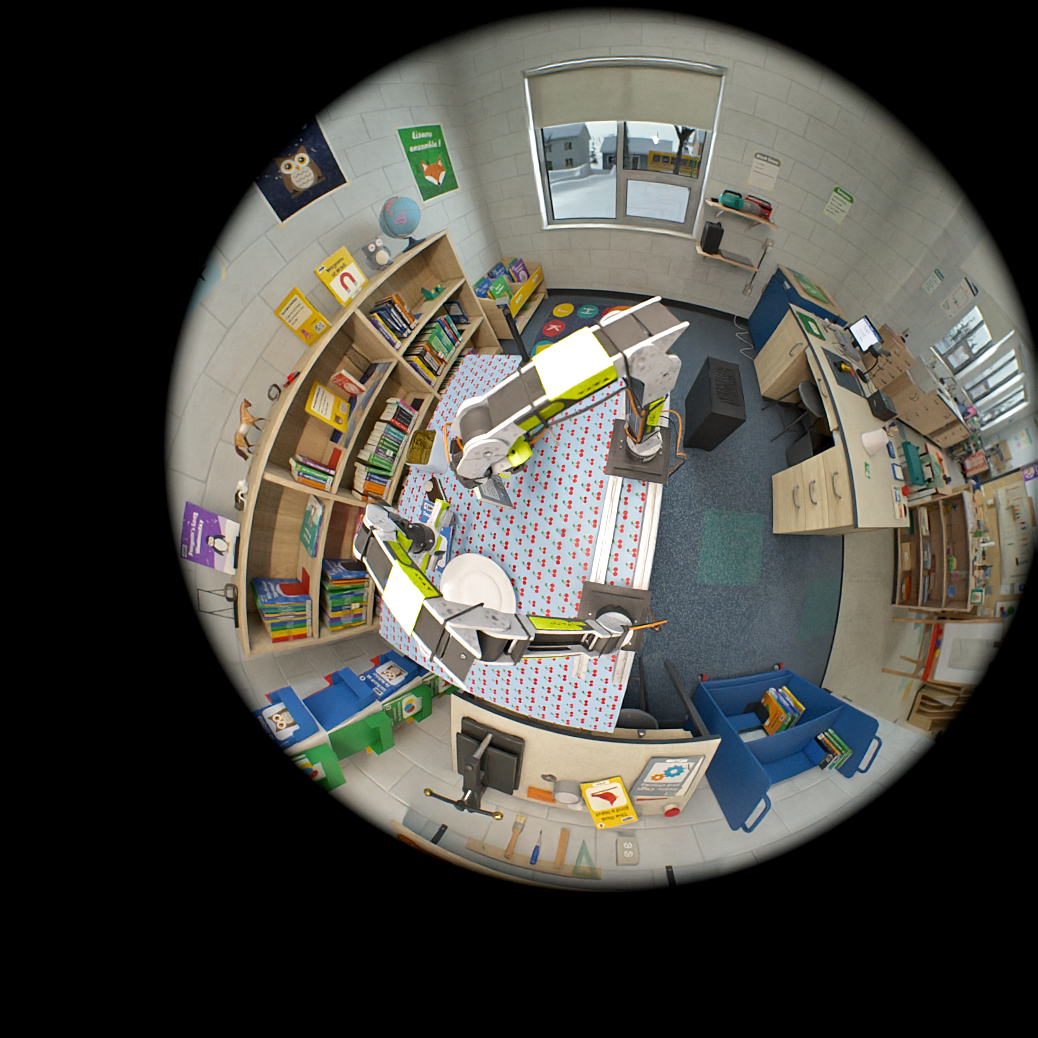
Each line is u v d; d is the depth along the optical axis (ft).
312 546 1.393
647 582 1.727
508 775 0.685
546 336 6.307
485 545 1.951
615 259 5.644
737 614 3.509
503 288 5.144
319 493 1.566
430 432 2.141
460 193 2.805
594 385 0.747
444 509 1.348
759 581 3.747
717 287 5.741
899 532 3.383
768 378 4.911
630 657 1.457
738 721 2.045
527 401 0.741
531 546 1.964
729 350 6.174
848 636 2.731
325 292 1.346
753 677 2.589
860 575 3.384
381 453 2.817
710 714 1.938
